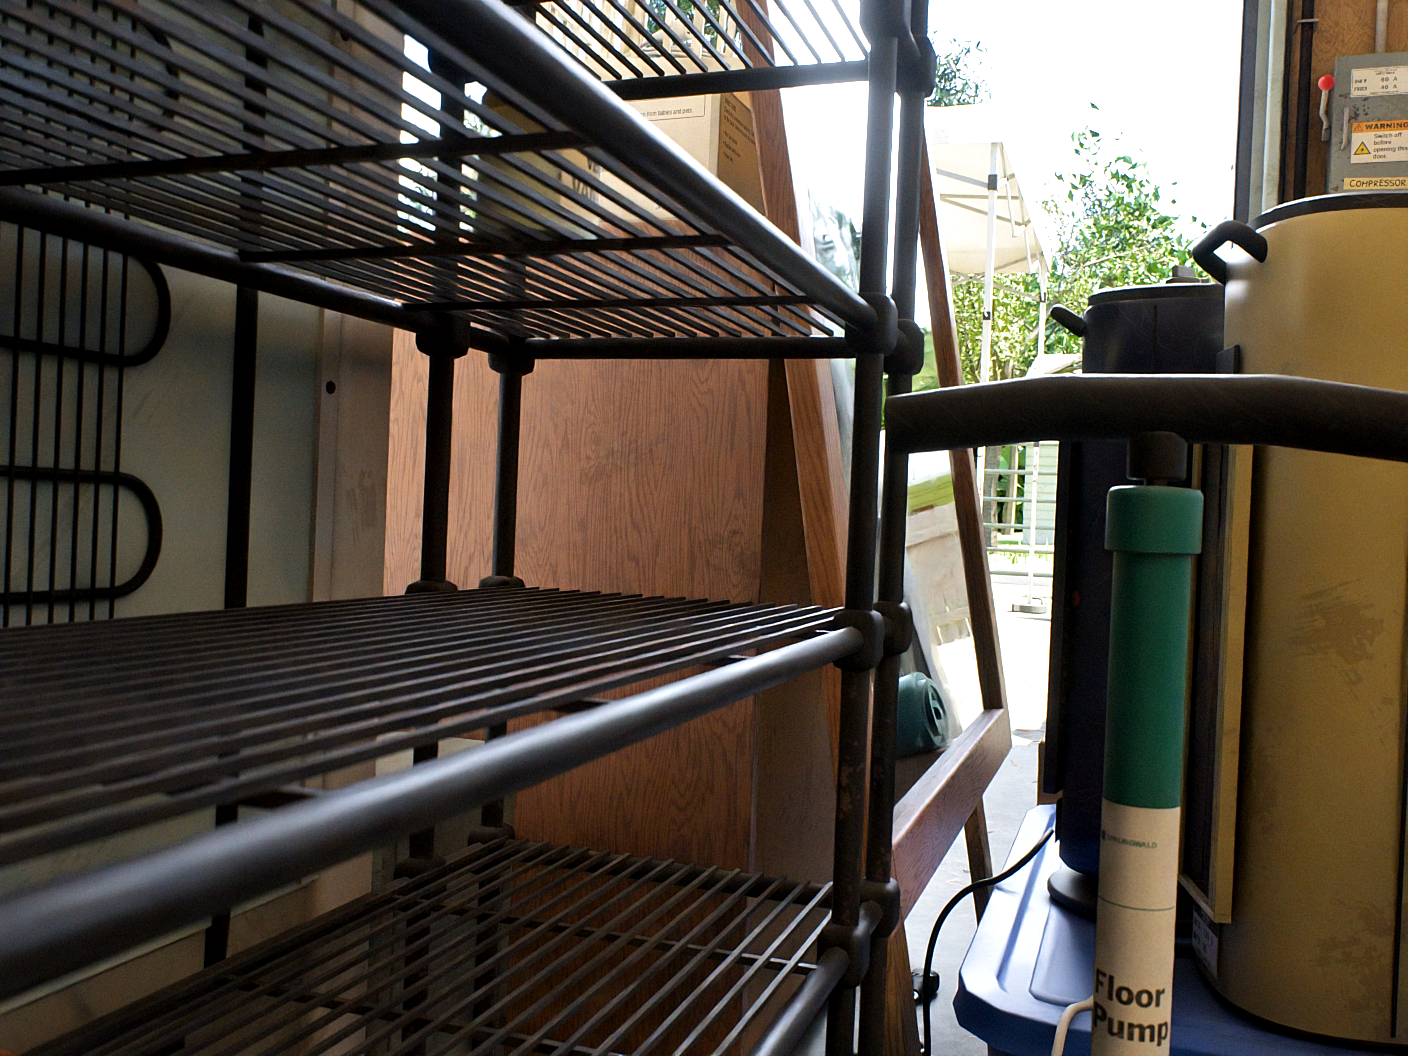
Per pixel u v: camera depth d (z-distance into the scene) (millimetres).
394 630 529
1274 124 2774
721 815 1064
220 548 661
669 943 670
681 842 1076
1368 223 827
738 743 1059
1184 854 986
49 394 554
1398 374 824
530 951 1125
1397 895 823
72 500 568
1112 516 570
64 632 481
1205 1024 868
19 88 364
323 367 730
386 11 296
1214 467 953
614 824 1098
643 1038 1087
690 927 1073
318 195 725
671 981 607
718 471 1067
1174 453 561
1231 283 945
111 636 463
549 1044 538
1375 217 826
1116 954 563
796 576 1165
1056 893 1129
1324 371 841
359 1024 544
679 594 1078
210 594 655
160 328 609
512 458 860
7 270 531
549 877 1119
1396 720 826
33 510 540
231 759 257
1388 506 826
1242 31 2878
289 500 712
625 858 822
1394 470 825
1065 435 579
